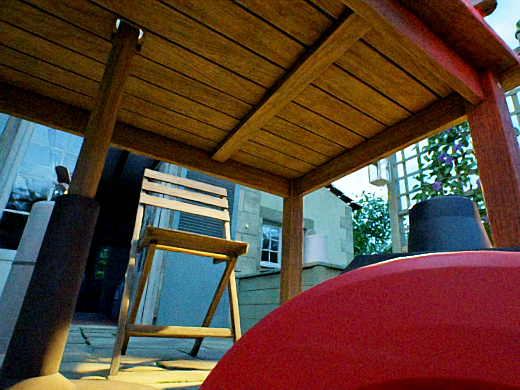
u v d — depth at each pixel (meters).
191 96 0.800
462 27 0.572
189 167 1.014
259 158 1.093
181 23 0.598
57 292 0.428
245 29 0.602
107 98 0.553
